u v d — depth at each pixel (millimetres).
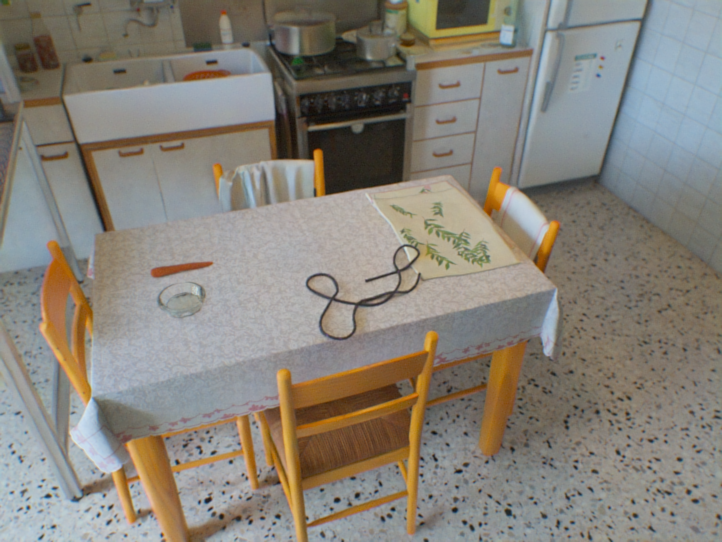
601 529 1952
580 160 3495
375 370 1381
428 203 2022
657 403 2360
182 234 1889
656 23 3083
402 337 1593
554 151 3393
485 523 1966
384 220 1955
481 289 1675
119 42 2920
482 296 1650
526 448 2193
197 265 1736
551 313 1717
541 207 3503
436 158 3234
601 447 2198
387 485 2073
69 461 1954
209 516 1985
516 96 3169
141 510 2003
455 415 2310
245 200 2170
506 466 2134
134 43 2944
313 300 1638
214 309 1609
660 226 3322
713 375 2476
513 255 1786
